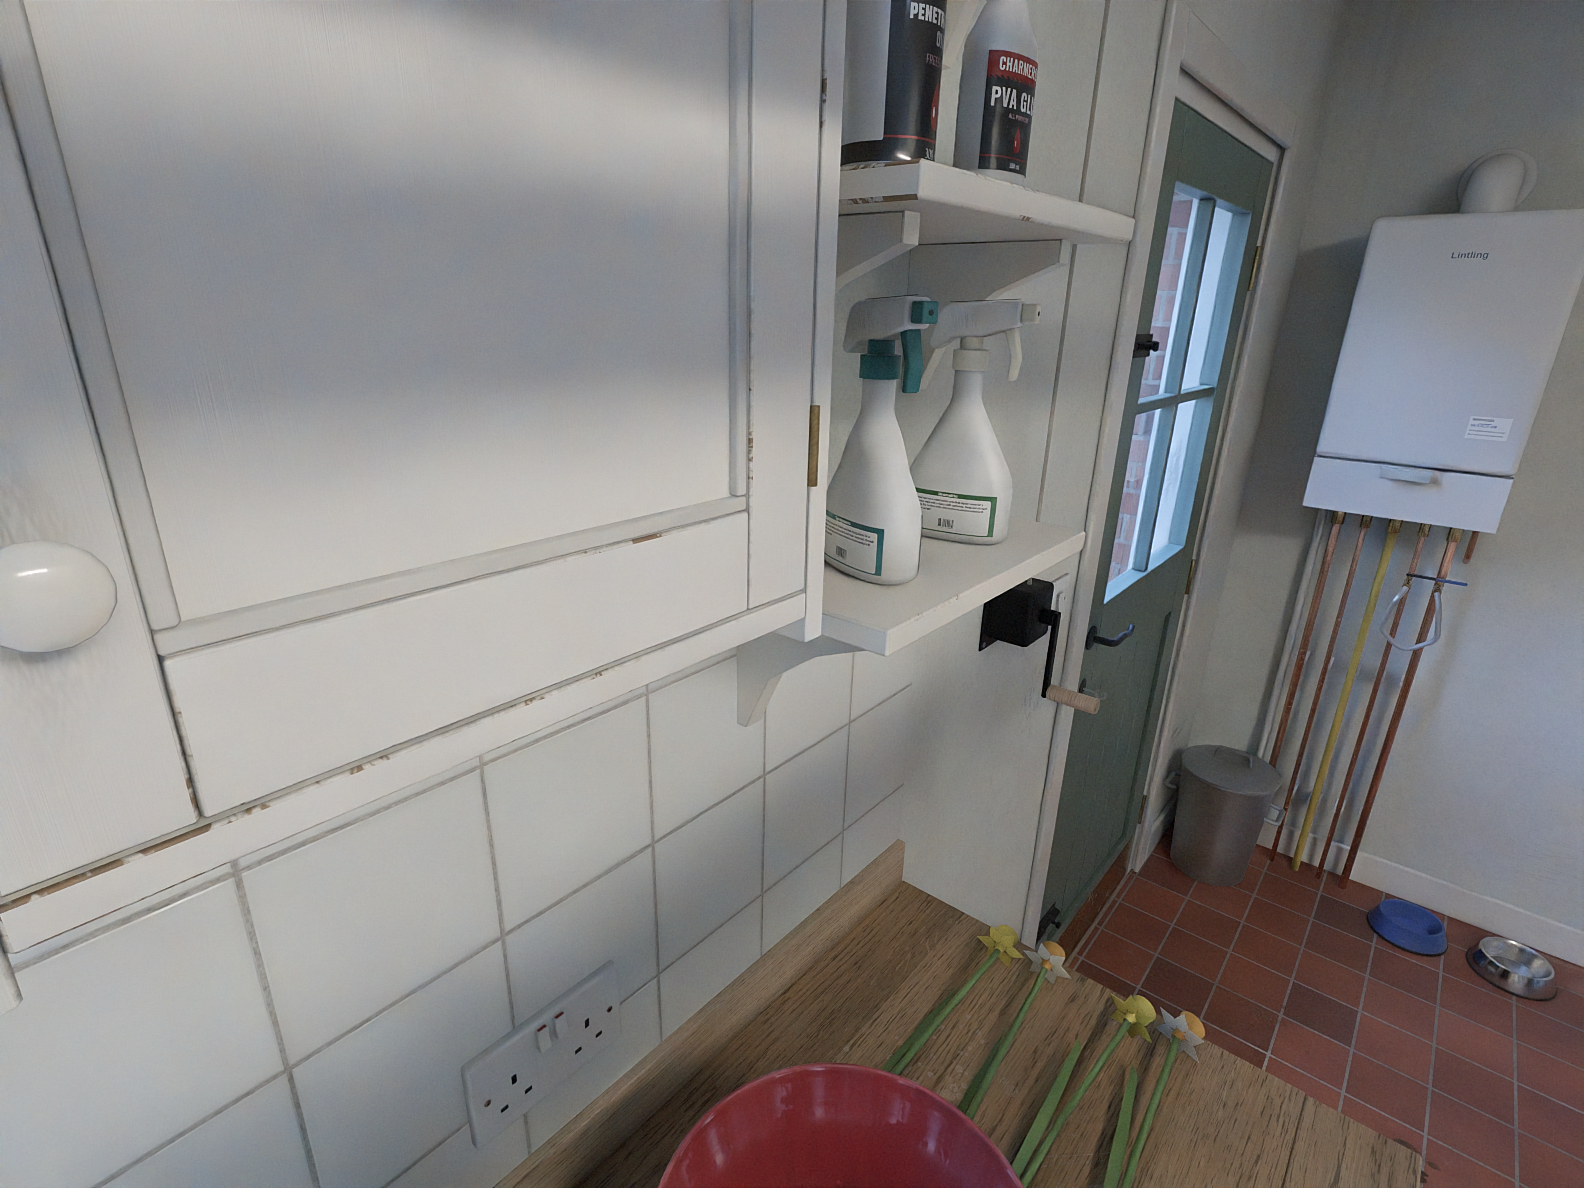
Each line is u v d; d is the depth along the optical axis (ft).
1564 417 6.496
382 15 0.905
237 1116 1.607
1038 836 5.415
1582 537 6.603
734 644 1.603
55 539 0.775
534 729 1.272
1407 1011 6.768
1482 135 6.398
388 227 0.962
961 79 1.916
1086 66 3.352
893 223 1.774
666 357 1.334
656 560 1.388
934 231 2.227
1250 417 7.495
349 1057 1.770
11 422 0.732
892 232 1.781
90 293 0.757
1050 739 5.174
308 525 0.973
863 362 2.094
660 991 2.583
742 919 2.851
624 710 2.159
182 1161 1.544
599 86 1.127
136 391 0.818
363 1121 1.837
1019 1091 2.747
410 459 1.049
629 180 1.200
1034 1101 2.714
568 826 2.104
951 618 2.116
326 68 0.876
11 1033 1.287
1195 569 7.285
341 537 1.006
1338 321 7.287
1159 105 3.924
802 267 1.492
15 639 0.702
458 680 1.149
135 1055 1.435
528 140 1.068
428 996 1.892
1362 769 8.057
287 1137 1.701
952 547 2.542
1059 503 4.305
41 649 0.720
